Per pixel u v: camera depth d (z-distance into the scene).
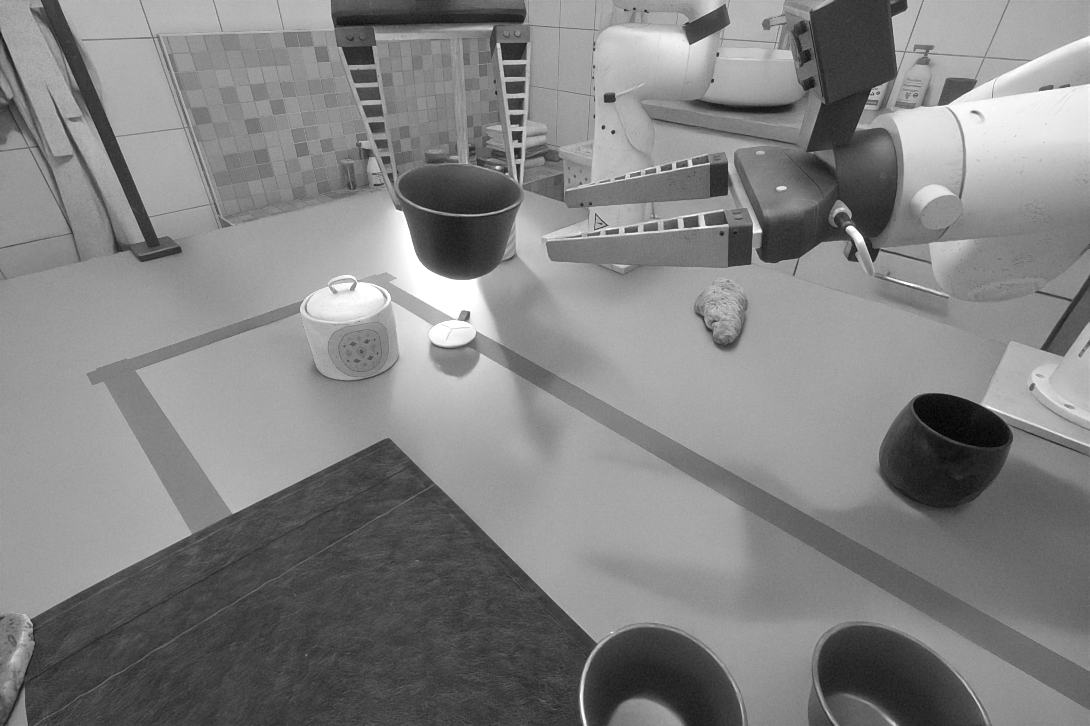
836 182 0.292
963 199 0.280
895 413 0.569
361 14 0.344
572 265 0.865
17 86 1.380
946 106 0.291
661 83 0.755
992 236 0.303
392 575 0.398
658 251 0.299
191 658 0.347
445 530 0.432
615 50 0.739
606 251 0.310
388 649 0.354
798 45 0.287
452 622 0.370
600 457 0.509
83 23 1.476
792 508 0.461
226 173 1.845
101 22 1.500
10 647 0.337
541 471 0.493
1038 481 0.492
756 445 0.526
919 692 0.309
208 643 0.355
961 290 0.368
